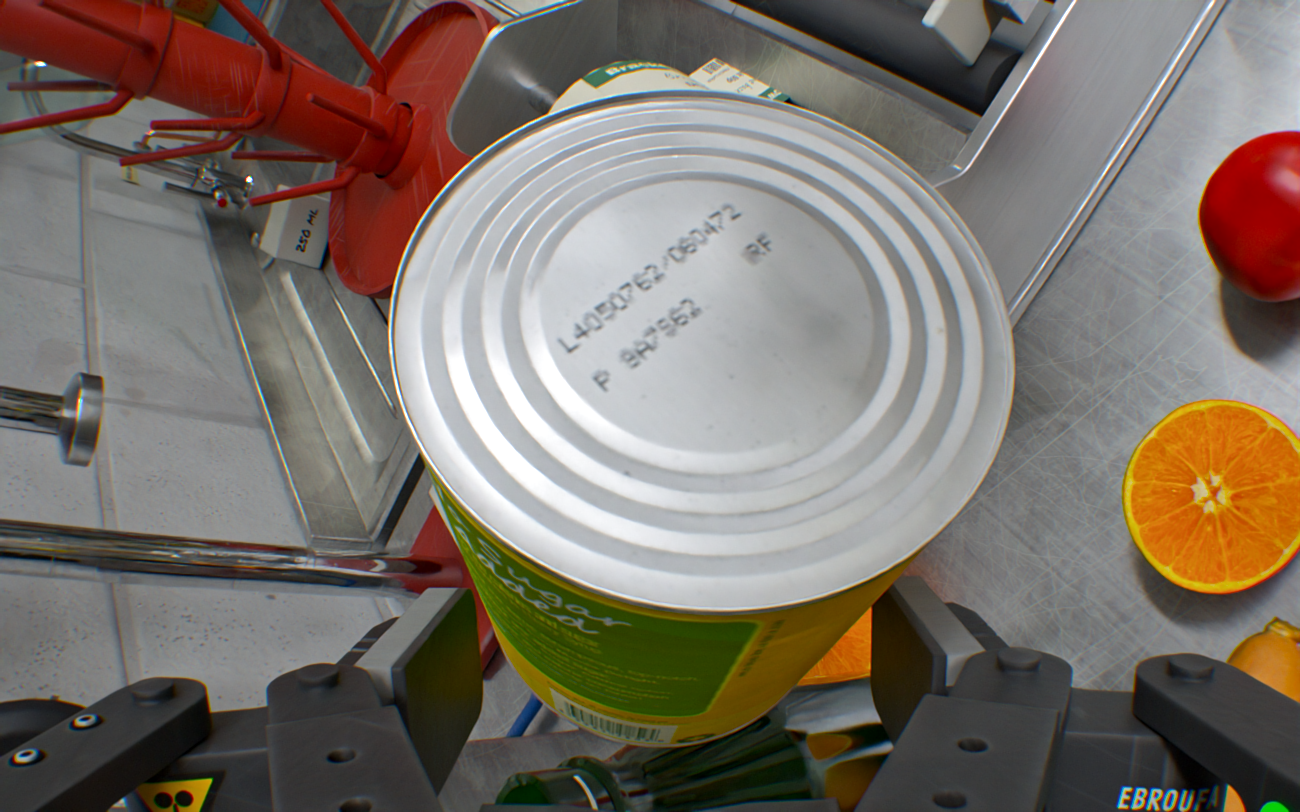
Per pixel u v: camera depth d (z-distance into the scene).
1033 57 0.301
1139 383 0.349
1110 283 0.364
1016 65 0.306
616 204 0.113
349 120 0.724
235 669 0.596
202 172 1.170
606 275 0.107
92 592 0.573
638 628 0.096
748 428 0.098
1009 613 0.373
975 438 0.099
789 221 0.113
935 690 0.102
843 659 0.394
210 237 1.132
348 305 0.914
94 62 0.617
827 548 0.092
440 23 0.859
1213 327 0.329
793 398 0.100
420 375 0.099
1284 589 0.295
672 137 0.119
